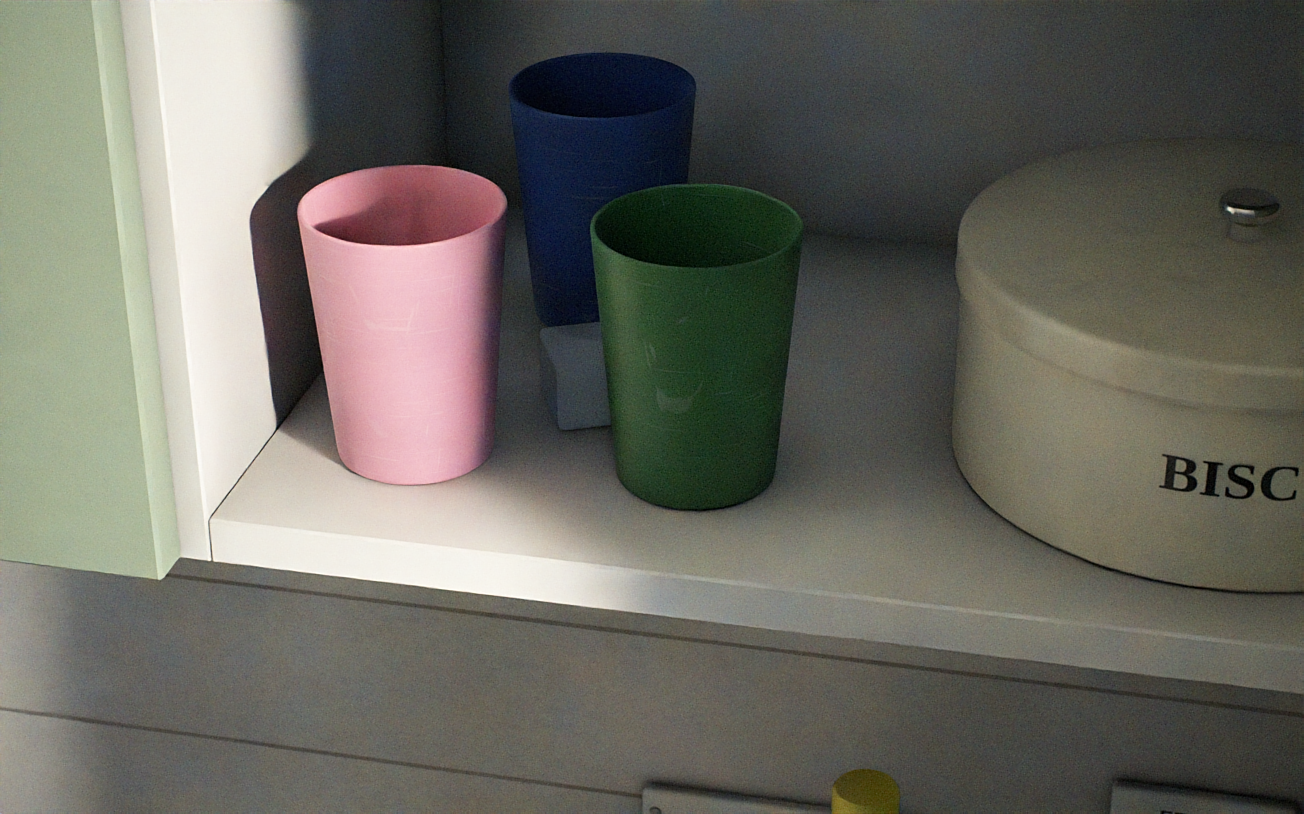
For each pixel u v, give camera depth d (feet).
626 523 2.967
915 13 3.494
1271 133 3.456
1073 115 3.510
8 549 2.994
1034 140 3.541
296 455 3.118
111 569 2.972
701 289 2.821
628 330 2.887
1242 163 3.156
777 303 2.879
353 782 4.395
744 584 2.851
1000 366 2.889
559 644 4.152
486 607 4.151
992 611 2.794
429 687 4.257
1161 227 2.980
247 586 4.246
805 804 4.180
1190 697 3.918
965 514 2.978
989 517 2.971
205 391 2.937
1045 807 4.079
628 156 3.235
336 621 4.237
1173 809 3.988
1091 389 2.779
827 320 3.432
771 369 2.925
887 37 3.520
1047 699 3.981
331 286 2.928
